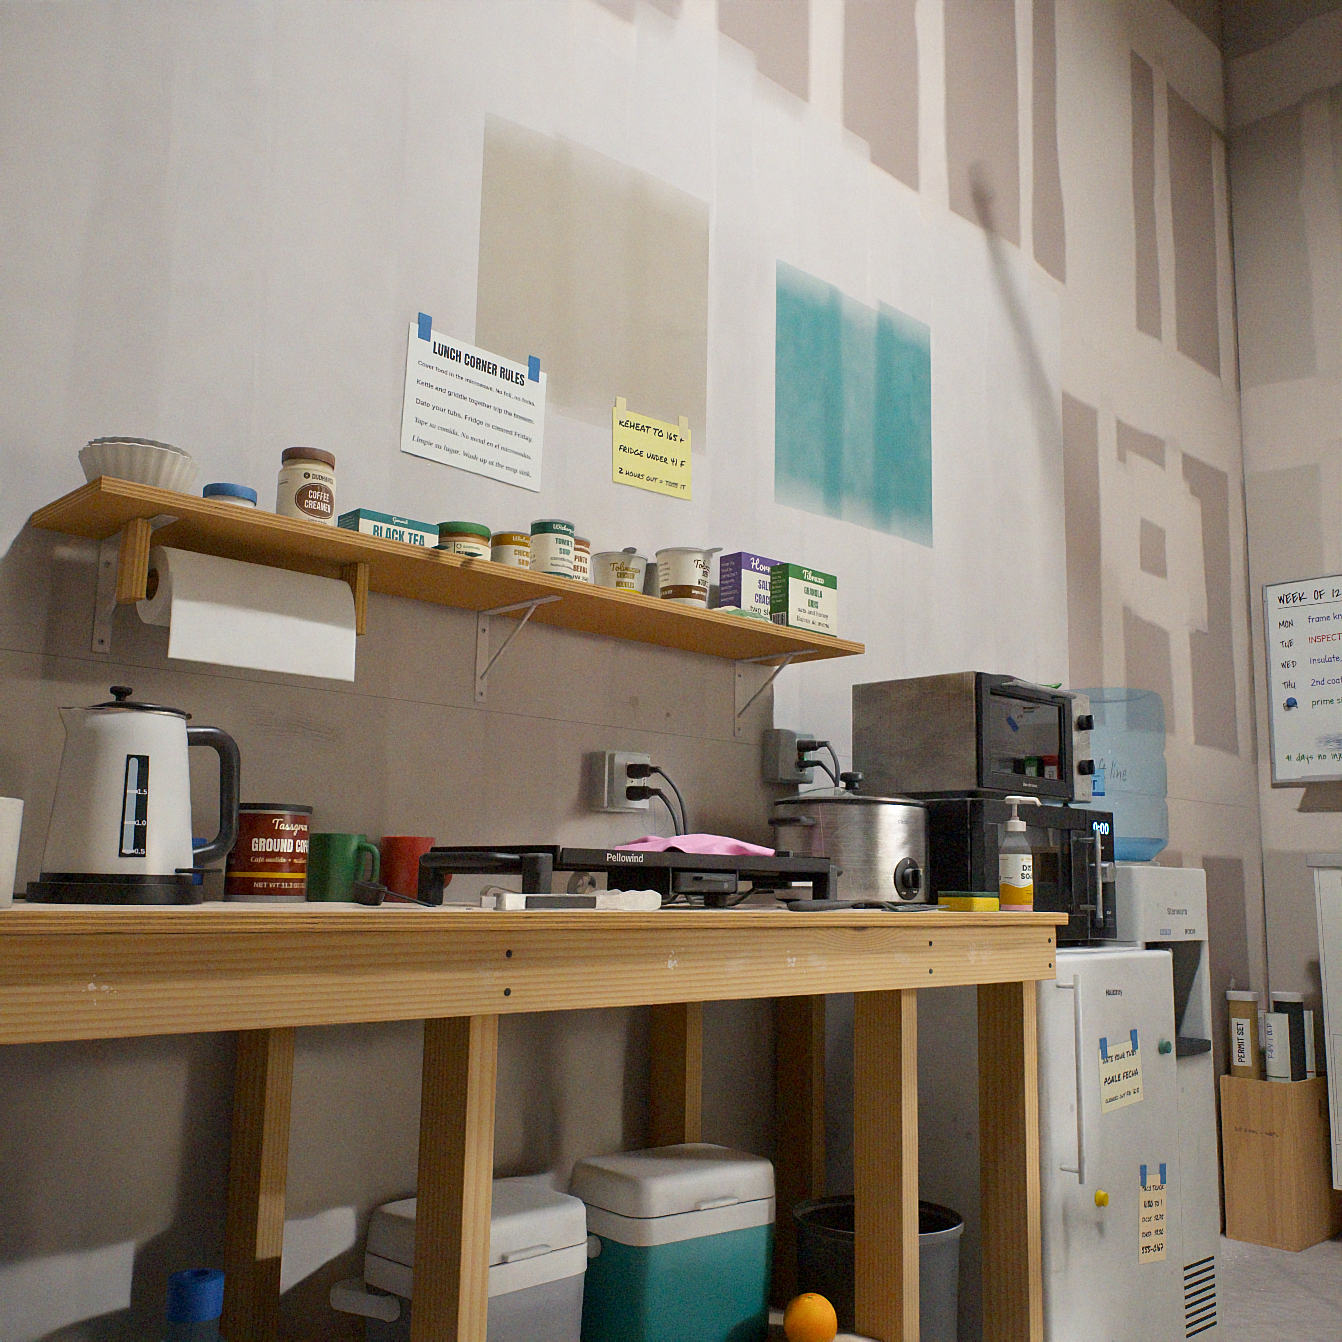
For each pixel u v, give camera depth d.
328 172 2.075
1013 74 3.592
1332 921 3.754
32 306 1.744
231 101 1.972
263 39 2.019
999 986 2.227
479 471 2.220
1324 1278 3.357
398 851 1.933
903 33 3.239
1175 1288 2.474
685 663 2.513
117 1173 1.713
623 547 2.431
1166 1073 2.529
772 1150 2.549
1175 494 4.023
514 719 2.223
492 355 2.262
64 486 1.750
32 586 1.710
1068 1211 2.250
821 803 2.223
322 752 1.972
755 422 2.719
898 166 3.169
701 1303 1.842
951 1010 2.387
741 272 2.733
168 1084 1.769
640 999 1.566
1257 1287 3.268
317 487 1.865
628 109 2.551
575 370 2.391
